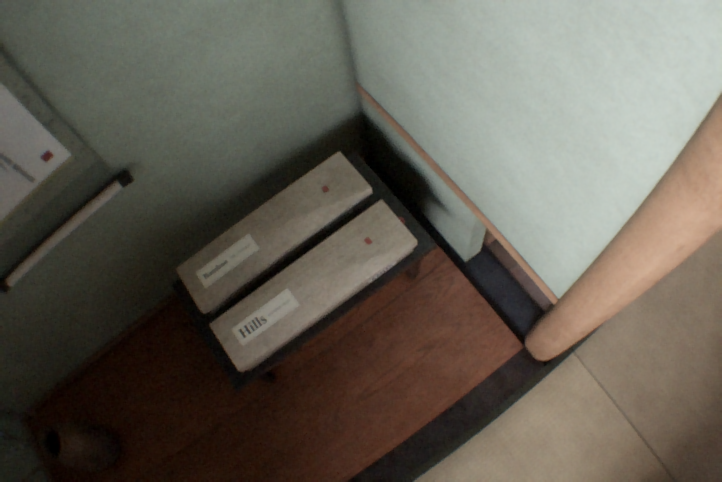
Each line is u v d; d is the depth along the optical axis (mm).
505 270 1762
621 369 1577
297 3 1140
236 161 1472
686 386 1522
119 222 1324
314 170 1487
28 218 1055
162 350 1744
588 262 1001
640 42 528
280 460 1580
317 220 1432
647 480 1425
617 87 621
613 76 614
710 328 1580
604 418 1527
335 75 1449
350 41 1353
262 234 1432
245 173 1544
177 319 1780
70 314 1460
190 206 1489
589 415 1537
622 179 739
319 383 1663
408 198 1887
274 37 1186
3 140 846
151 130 1160
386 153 1751
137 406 1676
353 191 1452
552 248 1114
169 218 1464
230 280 1393
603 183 793
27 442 1590
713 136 487
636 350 1593
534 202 1057
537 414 1560
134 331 1777
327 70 1410
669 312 1623
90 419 1667
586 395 1562
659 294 1650
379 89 1414
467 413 1585
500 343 1655
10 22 681
